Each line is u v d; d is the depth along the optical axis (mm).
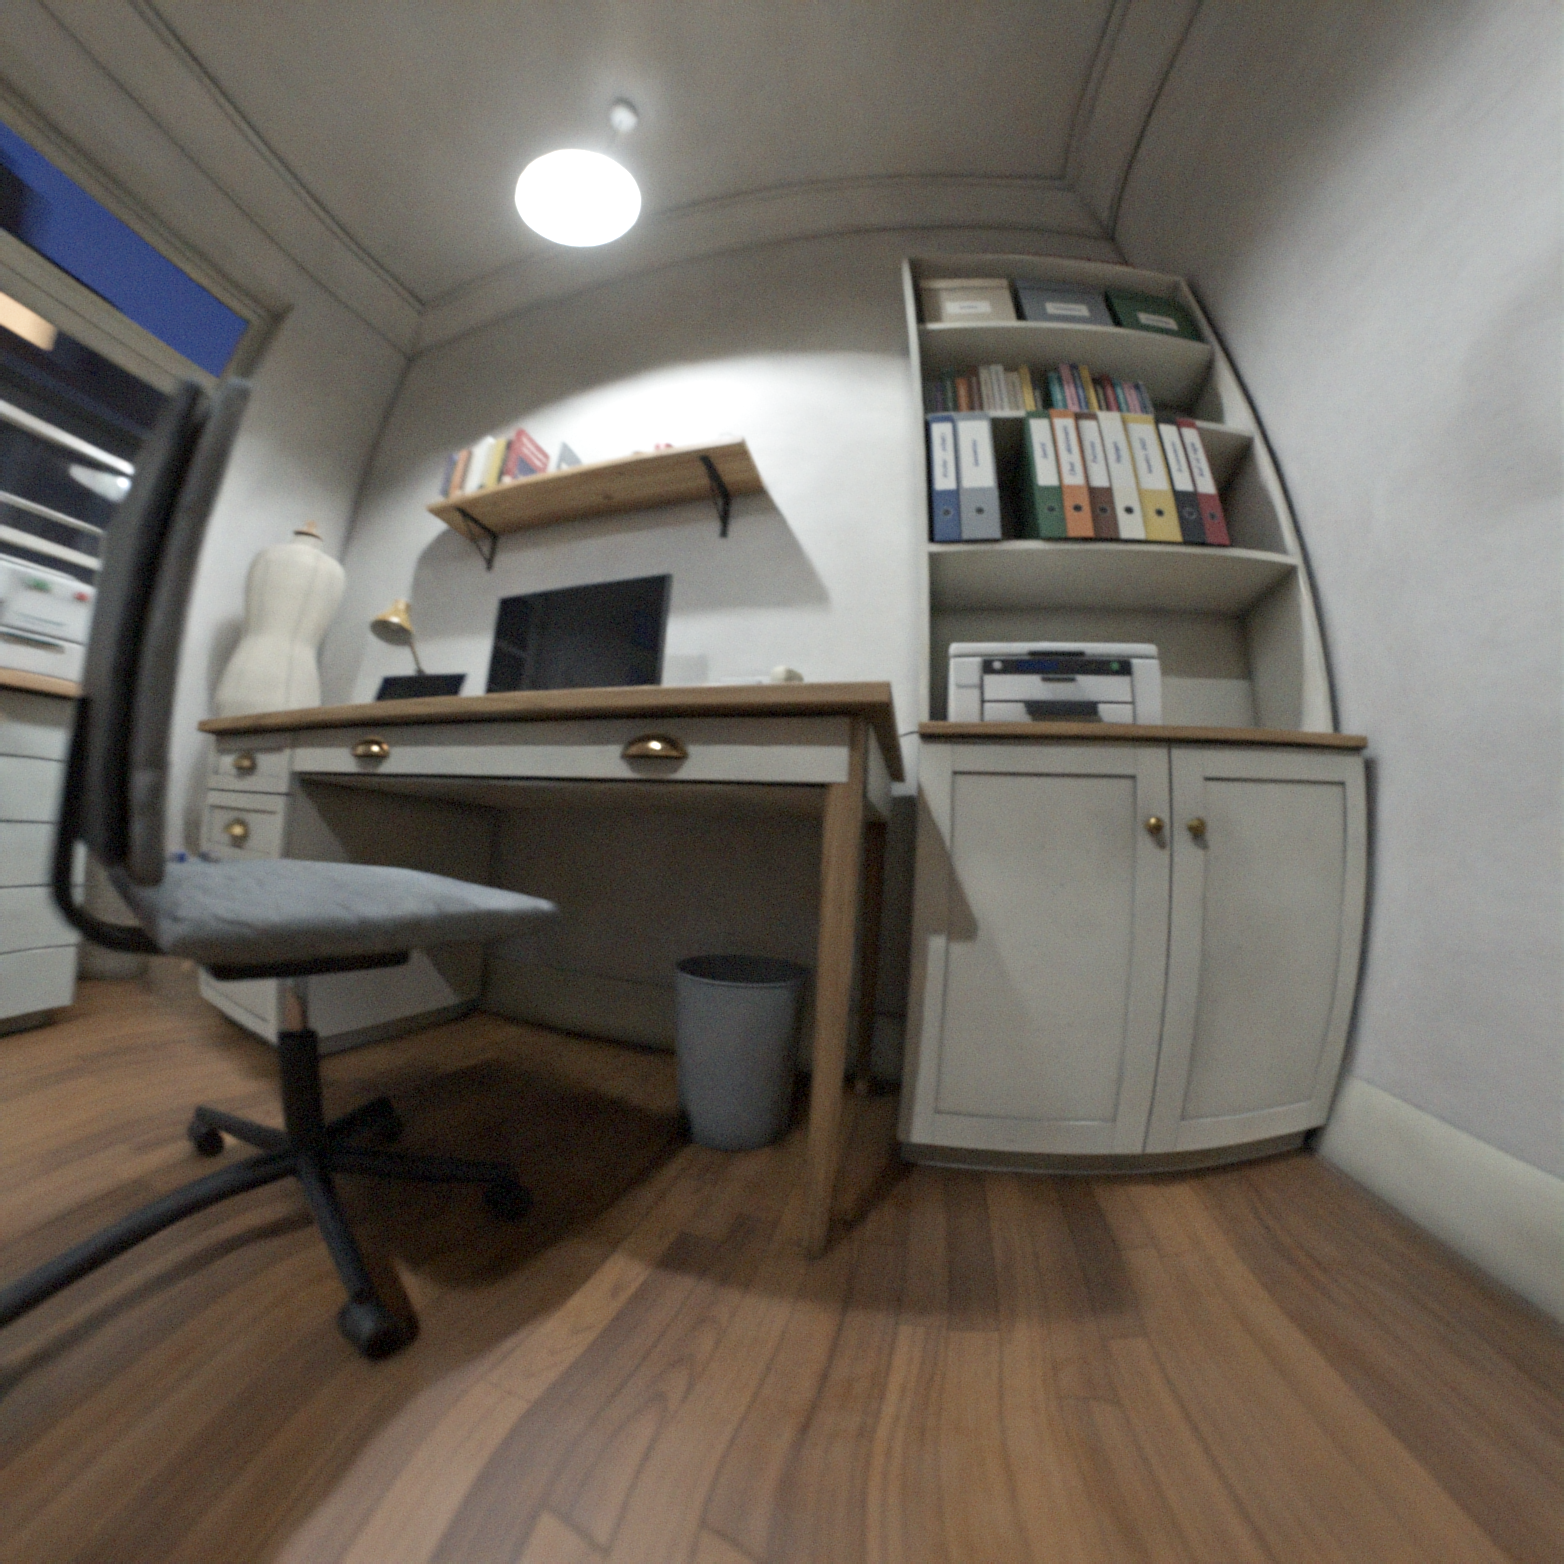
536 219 1143
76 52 1086
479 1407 304
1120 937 790
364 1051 1091
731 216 1631
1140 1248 547
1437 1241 453
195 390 277
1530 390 428
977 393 1154
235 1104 699
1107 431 961
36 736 702
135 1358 313
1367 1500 286
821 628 1420
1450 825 474
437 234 1563
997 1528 248
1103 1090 763
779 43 1002
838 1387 385
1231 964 734
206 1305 341
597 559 1641
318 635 1597
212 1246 392
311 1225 486
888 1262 603
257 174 1249
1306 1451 295
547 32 1011
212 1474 265
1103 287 1086
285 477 1700
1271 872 733
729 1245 635
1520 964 409
